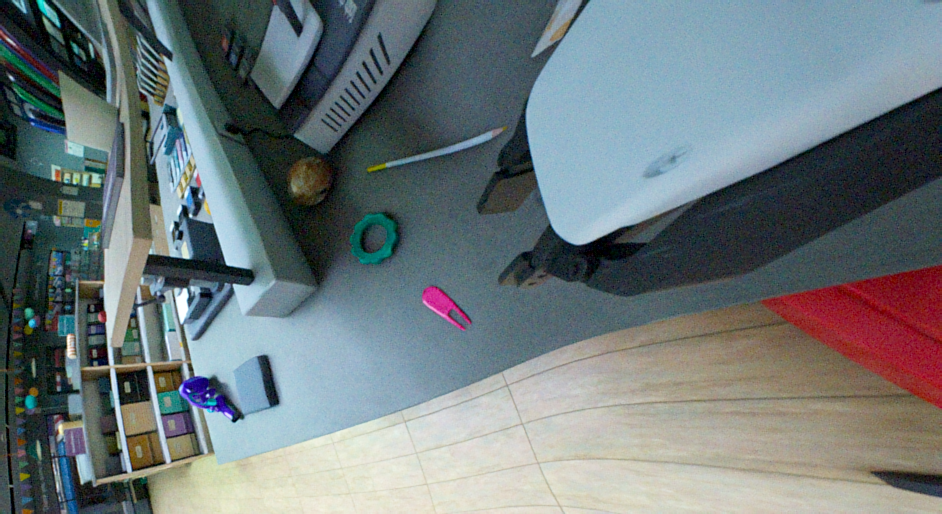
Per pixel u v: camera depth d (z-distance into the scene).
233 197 0.522
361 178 0.406
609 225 0.079
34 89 0.360
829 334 0.450
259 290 0.474
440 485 1.109
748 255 0.073
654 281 0.079
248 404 0.690
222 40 0.705
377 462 1.386
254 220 0.478
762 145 0.063
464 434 1.024
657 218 0.091
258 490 2.332
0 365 4.088
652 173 0.071
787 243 0.071
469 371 0.313
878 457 0.528
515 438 0.853
